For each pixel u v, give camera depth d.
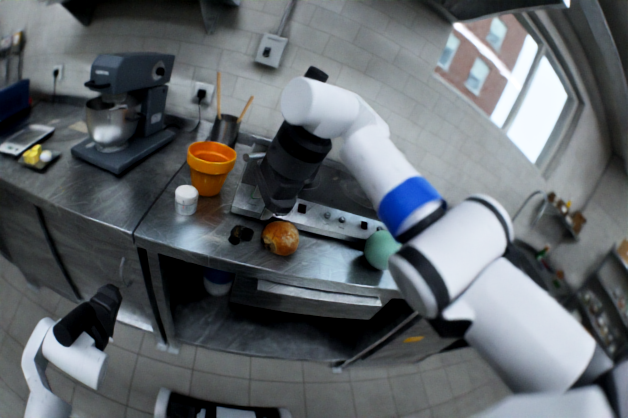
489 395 1.198
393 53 0.834
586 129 1.006
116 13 0.547
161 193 0.591
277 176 0.386
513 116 1.088
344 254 0.679
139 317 0.787
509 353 0.120
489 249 0.178
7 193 0.332
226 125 0.787
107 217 0.431
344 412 0.975
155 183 0.598
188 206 0.541
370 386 1.156
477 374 1.385
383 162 0.252
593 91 0.773
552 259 2.004
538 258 1.725
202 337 0.912
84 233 0.496
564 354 0.080
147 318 0.788
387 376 1.243
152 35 0.673
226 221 0.601
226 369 0.986
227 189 0.716
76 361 0.155
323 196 0.753
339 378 1.156
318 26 0.758
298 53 0.824
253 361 1.082
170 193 0.594
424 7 0.690
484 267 0.181
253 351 0.960
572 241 1.744
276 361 1.131
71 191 0.418
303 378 1.095
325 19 0.740
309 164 0.355
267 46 0.756
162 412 0.556
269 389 0.979
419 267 0.183
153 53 0.559
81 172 0.483
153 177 0.614
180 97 0.873
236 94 0.904
